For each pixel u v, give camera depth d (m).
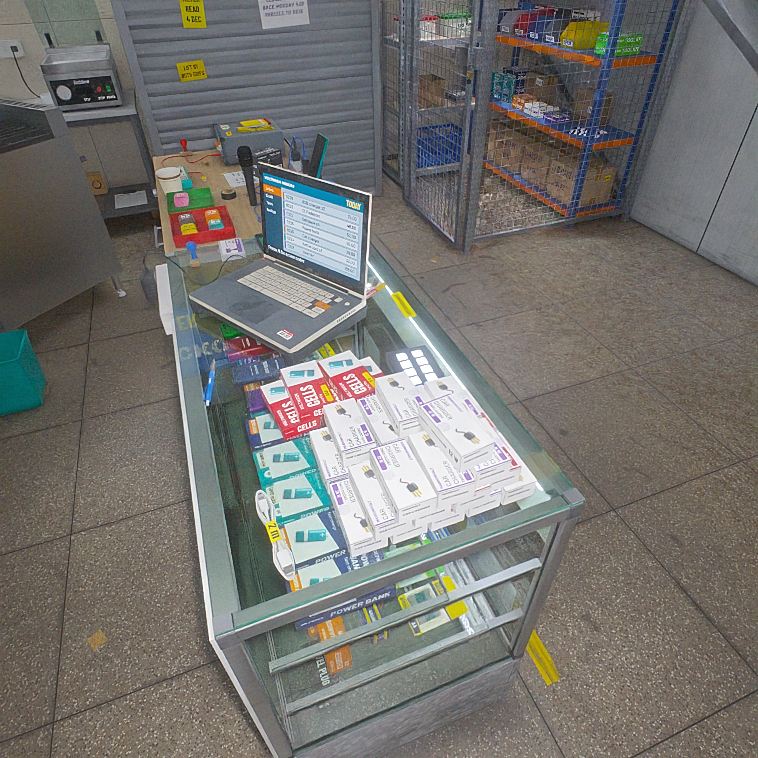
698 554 1.670
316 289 1.159
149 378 2.408
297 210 1.139
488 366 2.423
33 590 1.625
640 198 3.532
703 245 3.173
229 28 3.111
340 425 0.801
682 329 2.614
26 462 2.030
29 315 2.523
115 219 3.821
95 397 2.315
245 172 1.581
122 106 3.146
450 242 3.327
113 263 2.842
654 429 2.093
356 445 0.768
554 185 3.653
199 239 1.443
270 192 1.171
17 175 2.292
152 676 1.426
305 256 1.184
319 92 3.492
